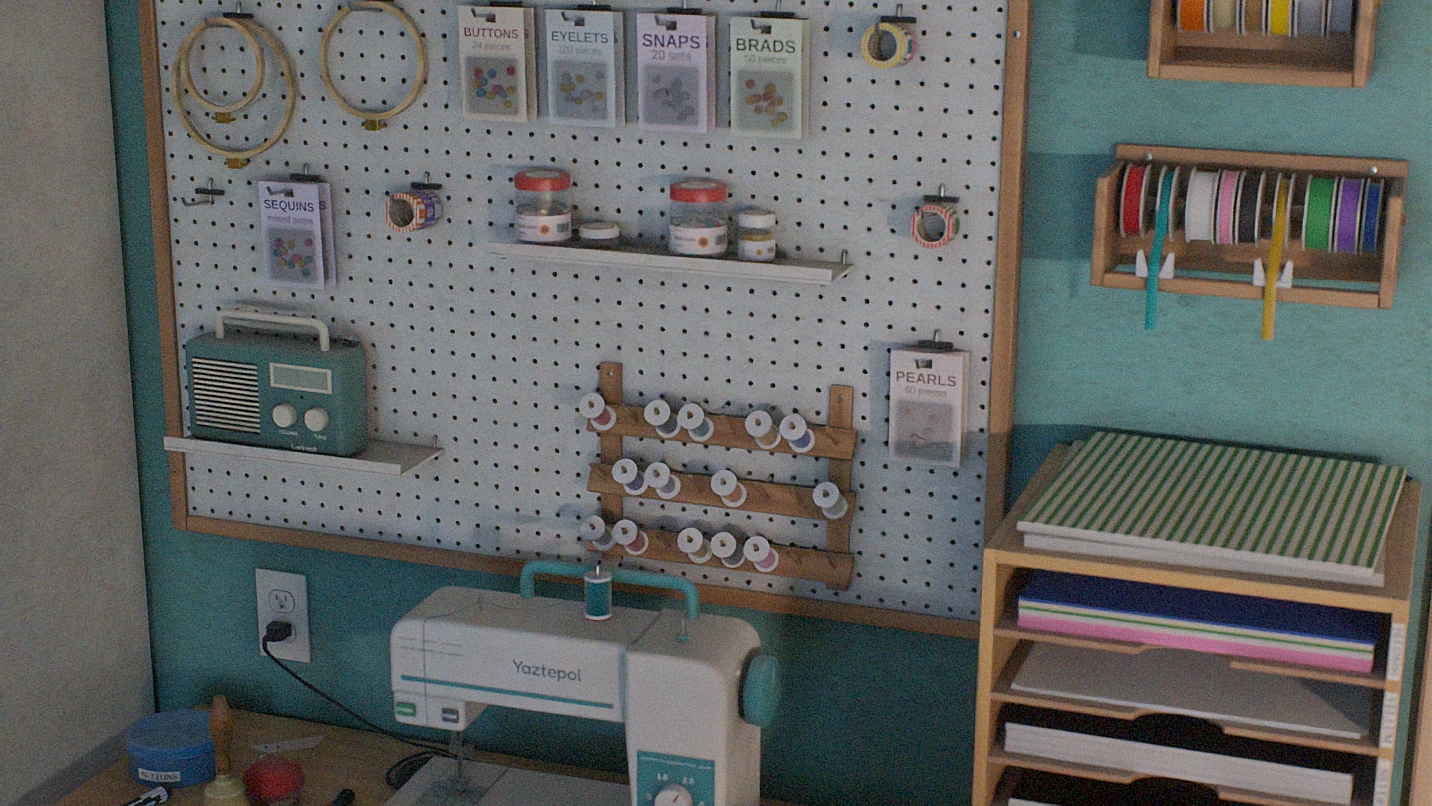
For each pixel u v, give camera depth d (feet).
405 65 7.556
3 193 7.511
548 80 7.240
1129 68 6.771
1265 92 6.647
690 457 7.575
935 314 7.121
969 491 7.245
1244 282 6.443
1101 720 6.304
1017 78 6.796
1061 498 6.346
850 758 7.763
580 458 7.729
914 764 7.680
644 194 7.370
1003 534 6.226
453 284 7.721
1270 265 6.382
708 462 7.555
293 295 7.981
